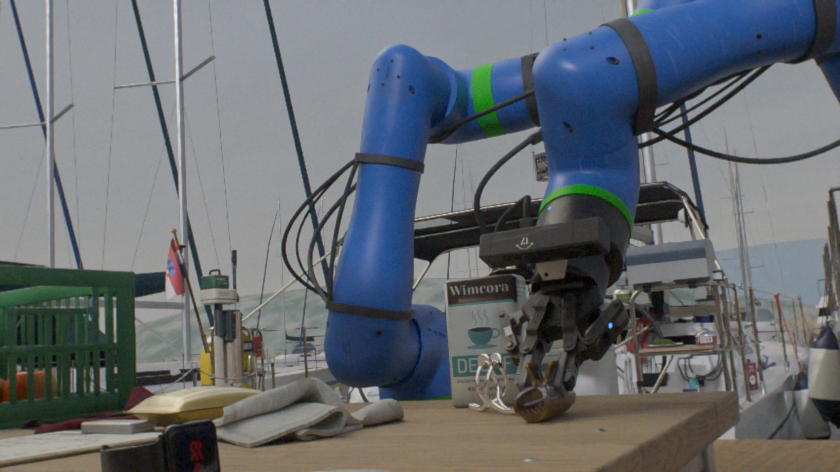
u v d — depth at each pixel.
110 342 1.222
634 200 0.892
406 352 1.218
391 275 1.178
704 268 4.208
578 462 0.462
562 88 0.826
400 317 1.187
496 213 6.620
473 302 0.911
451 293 0.922
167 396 0.852
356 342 1.166
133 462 0.434
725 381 4.208
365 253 1.178
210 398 0.846
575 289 0.799
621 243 0.834
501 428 0.668
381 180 1.189
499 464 0.475
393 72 1.192
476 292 0.911
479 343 0.903
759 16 0.840
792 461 1.035
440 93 1.249
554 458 0.484
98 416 1.167
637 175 0.912
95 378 1.193
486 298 0.906
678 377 5.536
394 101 1.189
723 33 0.837
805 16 0.839
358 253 1.182
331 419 0.711
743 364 4.701
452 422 0.747
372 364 1.169
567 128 0.855
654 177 11.054
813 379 5.197
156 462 0.434
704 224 6.917
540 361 0.773
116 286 1.243
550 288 0.814
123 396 1.229
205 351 5.835
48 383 1.129
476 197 0.903
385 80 1.196
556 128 0.863
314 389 0.749
